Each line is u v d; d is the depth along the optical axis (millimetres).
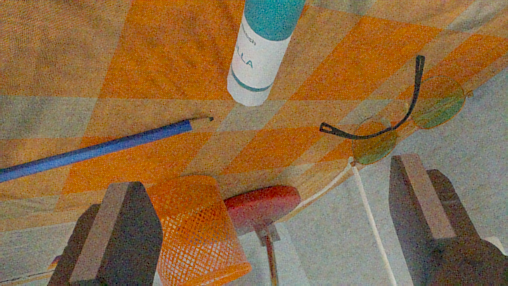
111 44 212
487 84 505
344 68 322
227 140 361
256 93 253
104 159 315
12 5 176
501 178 516
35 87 222
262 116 343
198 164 386
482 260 89
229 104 306
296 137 414
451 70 412
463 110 531
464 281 87
